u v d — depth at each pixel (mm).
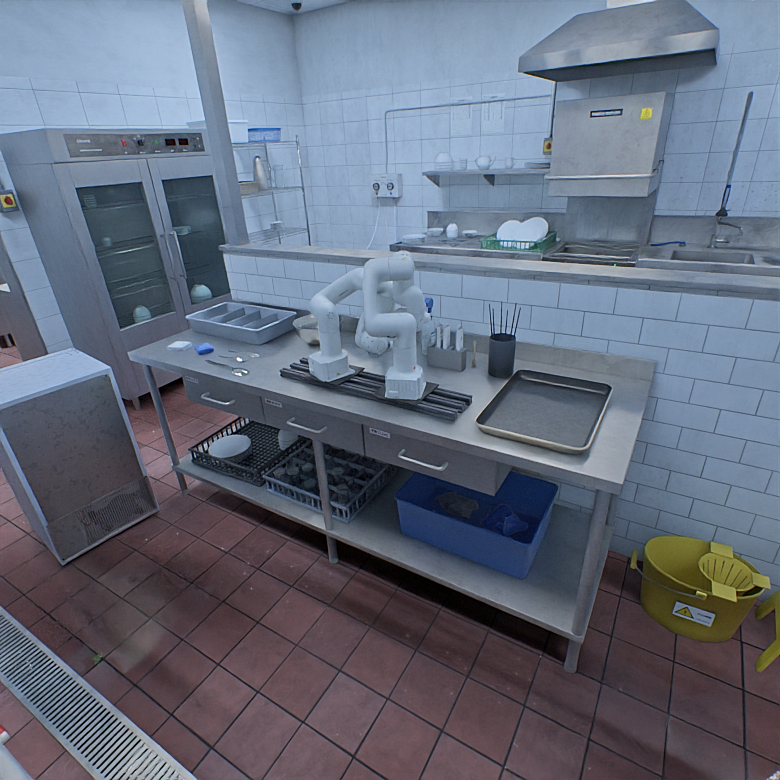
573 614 1693
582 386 1748
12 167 3072
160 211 3426
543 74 3589
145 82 3760
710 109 3503
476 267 1955
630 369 1800
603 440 1456
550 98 3988
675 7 2852
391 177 4893
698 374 1708
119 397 2274
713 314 1609
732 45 3309
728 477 1800
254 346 2316
